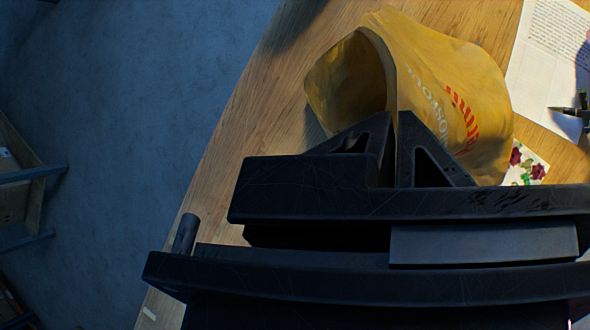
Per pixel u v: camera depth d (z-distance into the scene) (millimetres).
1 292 2255
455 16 515
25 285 2283
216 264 75
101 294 1912
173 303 763
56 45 1802
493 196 65
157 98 1589
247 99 643
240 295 70
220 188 683
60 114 1836
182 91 1542
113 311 1899
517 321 53
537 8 464
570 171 483
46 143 1913
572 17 442
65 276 2024
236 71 1452
